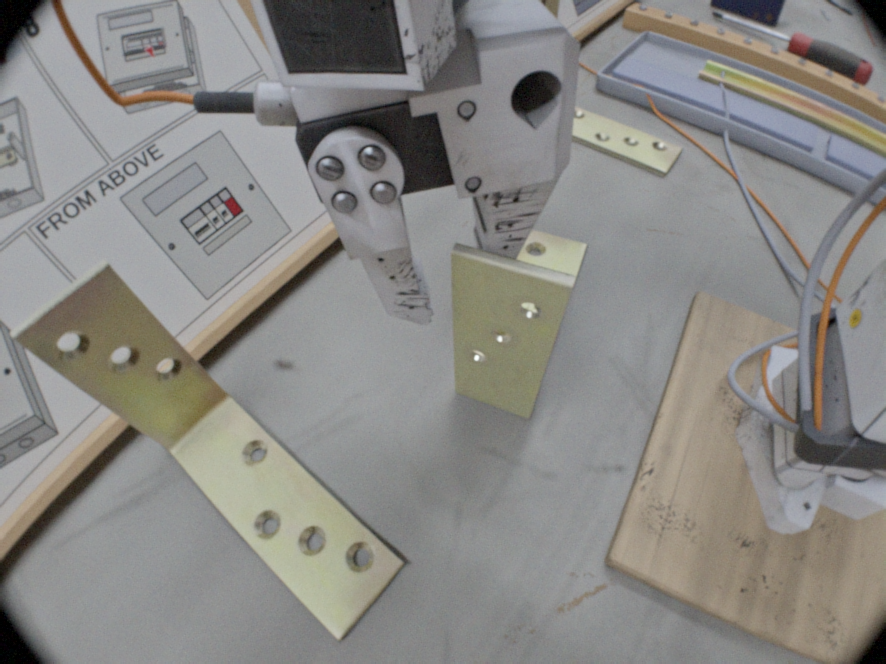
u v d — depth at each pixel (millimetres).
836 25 539
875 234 300
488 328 173
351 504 209
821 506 189
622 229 303
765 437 194
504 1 102
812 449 136
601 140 360
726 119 351
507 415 231
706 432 212
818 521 186
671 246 294
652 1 536
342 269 289
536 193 131
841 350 144
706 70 418
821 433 132
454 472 216
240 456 217
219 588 188
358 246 123
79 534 199
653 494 197
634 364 246
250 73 244
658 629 176
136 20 199
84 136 195
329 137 100
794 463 157
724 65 423
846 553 177
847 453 130
